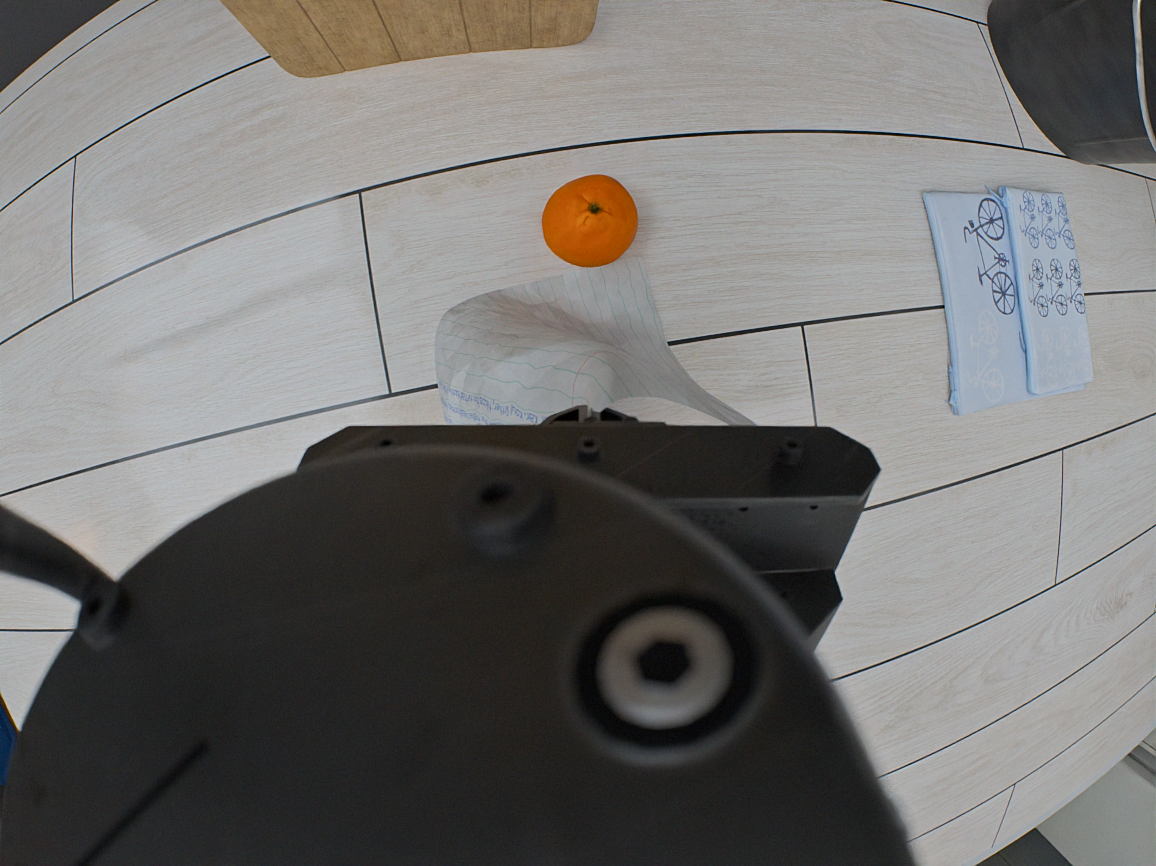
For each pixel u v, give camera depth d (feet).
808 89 1.186
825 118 1.199
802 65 1.176
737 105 1.186
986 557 1.386
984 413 1.326
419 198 1.178
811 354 1.275
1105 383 1.349
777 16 1.153
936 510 1.352
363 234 1.181
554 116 1.169
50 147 1.048
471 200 1.186
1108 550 1.439
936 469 1.336
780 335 1.265
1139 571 1.477
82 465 1.196
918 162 1.225
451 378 0.968
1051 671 1.486
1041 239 1.224
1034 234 1.215
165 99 1.078
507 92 1.154
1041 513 1.385
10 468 1.174
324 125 1.135
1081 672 1.510
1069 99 0.986
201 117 1.100
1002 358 1.271
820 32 1.163
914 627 1.396
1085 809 3.304
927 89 1.196
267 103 1.113
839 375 1.286
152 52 1.045
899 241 1.251
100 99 1.047
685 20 1.147
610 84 1.165
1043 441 1.353
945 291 1.246
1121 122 0.855
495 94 1.153
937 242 1.227
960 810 1.548
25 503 1.193
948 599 1.394
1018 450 1.349
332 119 1.135
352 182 1.161
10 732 2.937
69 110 1.036
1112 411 1.365
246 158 1.130
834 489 0.324
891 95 1.195
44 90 1.003
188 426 1.208
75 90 1.026
